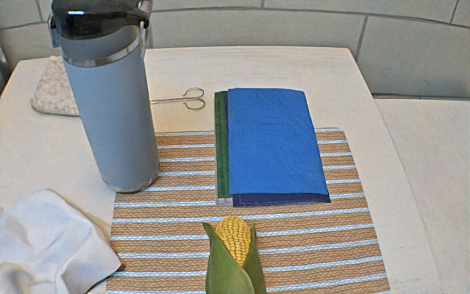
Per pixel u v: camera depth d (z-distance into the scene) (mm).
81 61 313
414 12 652
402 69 761
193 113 575
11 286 329
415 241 436
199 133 542
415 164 636
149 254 419
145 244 427
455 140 679
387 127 696
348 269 409
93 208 461
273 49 691
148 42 684
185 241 431
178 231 440
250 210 461
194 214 456
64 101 557
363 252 423
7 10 590
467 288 475
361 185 488
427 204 579
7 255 395
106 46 307
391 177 503
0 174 489
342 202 470
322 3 641
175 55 672
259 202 458
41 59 671
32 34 639
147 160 441
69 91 563
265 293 348
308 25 676
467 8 636
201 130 553
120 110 364
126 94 355
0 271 337
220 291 338
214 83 622
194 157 513
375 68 758
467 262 504
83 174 495
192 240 433
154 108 581
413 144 668
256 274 351
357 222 451
